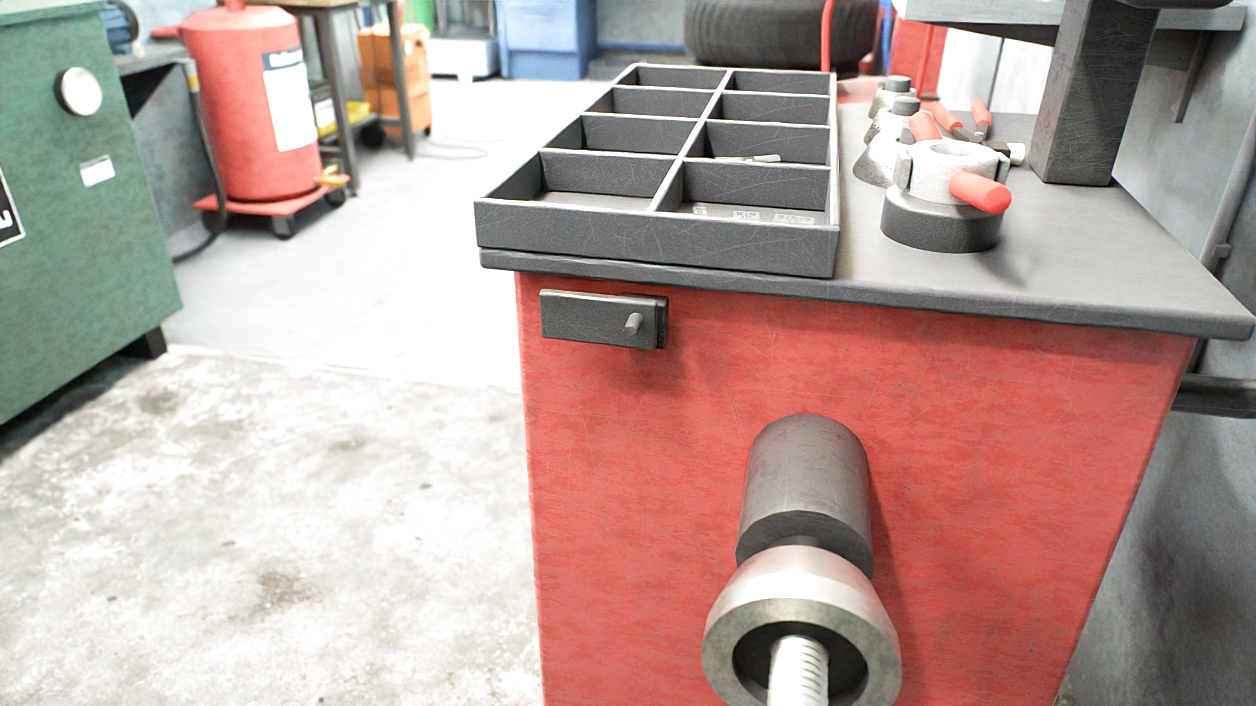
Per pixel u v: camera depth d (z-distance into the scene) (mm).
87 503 1743
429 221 3255
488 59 5568
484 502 1751
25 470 1842
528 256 643
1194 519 1024
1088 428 629
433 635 1436
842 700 526
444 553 1614
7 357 1819
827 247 585
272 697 1323
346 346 2353
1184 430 1073
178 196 3116
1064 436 636
